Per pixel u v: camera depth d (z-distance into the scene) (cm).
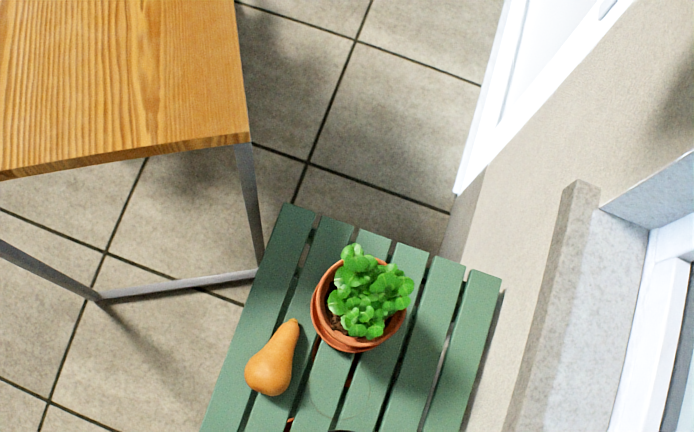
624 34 79.5
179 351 156.6
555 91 107.6
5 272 155.8
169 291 160.3
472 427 89.3
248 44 182.2
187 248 163.9
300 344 90.3
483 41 192.2
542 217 92.5
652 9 71.2
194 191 168.3
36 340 152.3
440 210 175.0
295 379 88.8
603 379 66.2
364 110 180.5
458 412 90.2
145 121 68.8
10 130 66.6
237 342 89.3
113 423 149.4
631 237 71.3
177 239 164.3
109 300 157.7
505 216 114.9
